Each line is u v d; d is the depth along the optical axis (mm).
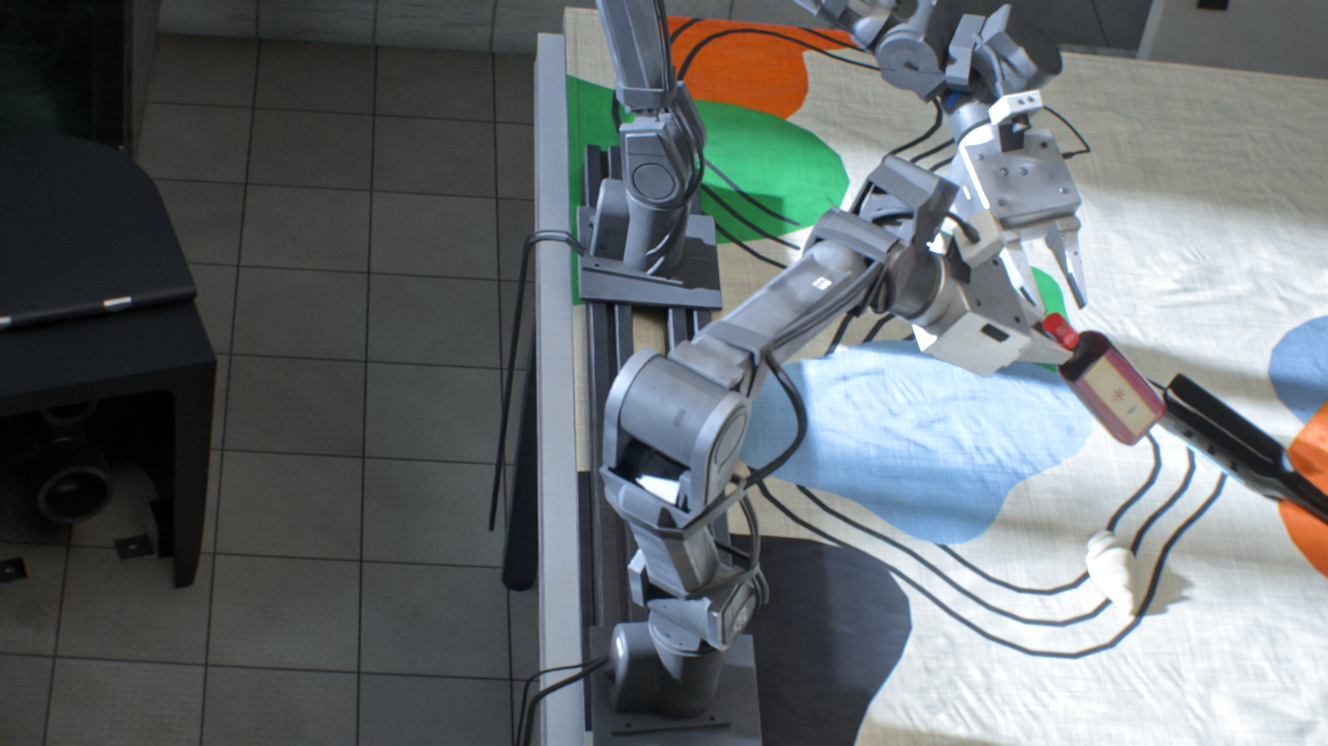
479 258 3955
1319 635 2298
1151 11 3139
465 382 3745
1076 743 2166
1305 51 3153
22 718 3174
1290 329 2625
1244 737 2194
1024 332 2076
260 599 3380
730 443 1757
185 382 3127
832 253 1920
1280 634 2293
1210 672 2247
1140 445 2460
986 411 2467
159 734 3188
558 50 2822
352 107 4197
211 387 3150
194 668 3276
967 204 2238
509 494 3587
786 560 2285
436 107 4226
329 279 3874
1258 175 2821
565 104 2750
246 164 4053
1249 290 2664
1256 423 2507
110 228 3238
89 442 3244
